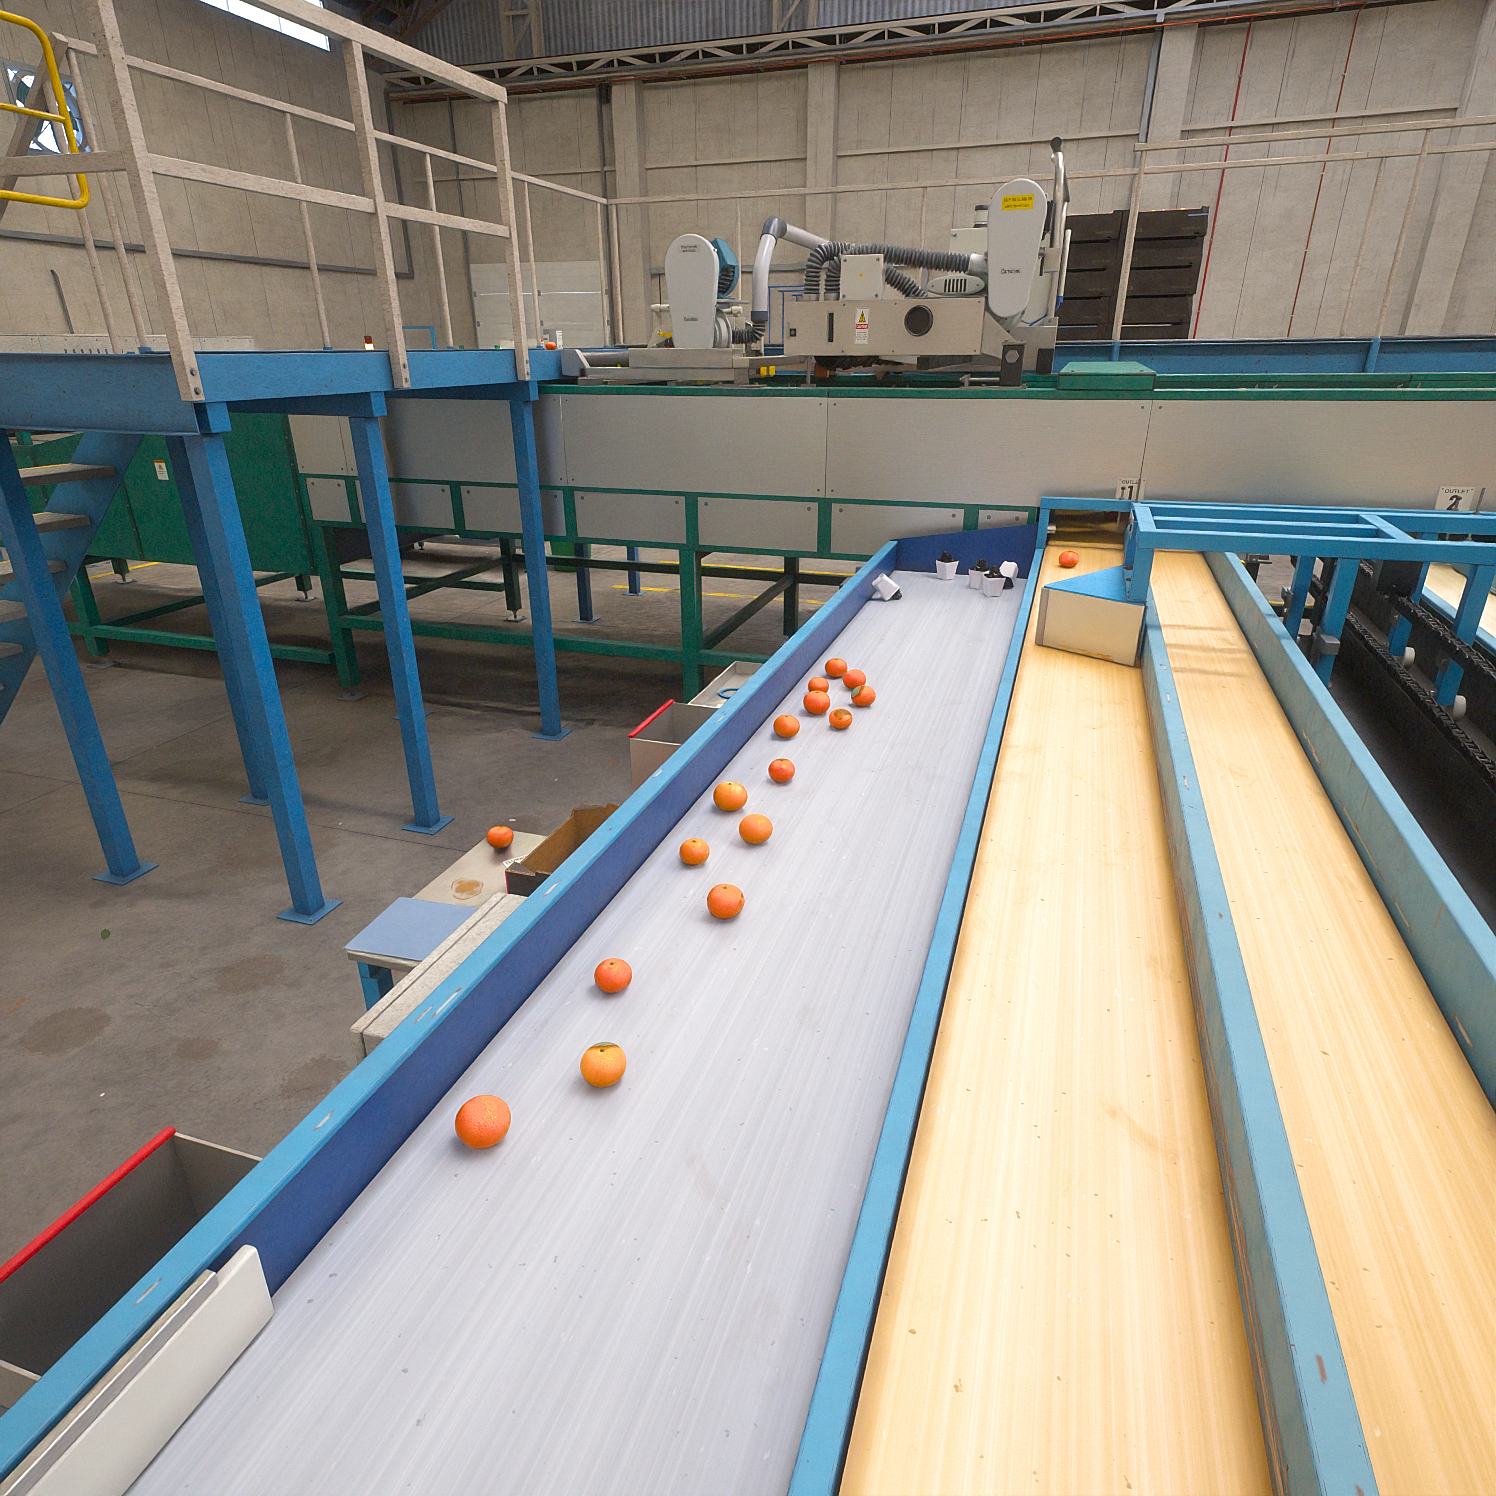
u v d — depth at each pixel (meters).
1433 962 1.177
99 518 3.779
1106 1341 0.761
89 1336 0.781
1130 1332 0.768
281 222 15.732
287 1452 0.803
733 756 2.126
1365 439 3.290
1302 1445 0.611
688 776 1.865
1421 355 4.800
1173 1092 1.009
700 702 2.474
